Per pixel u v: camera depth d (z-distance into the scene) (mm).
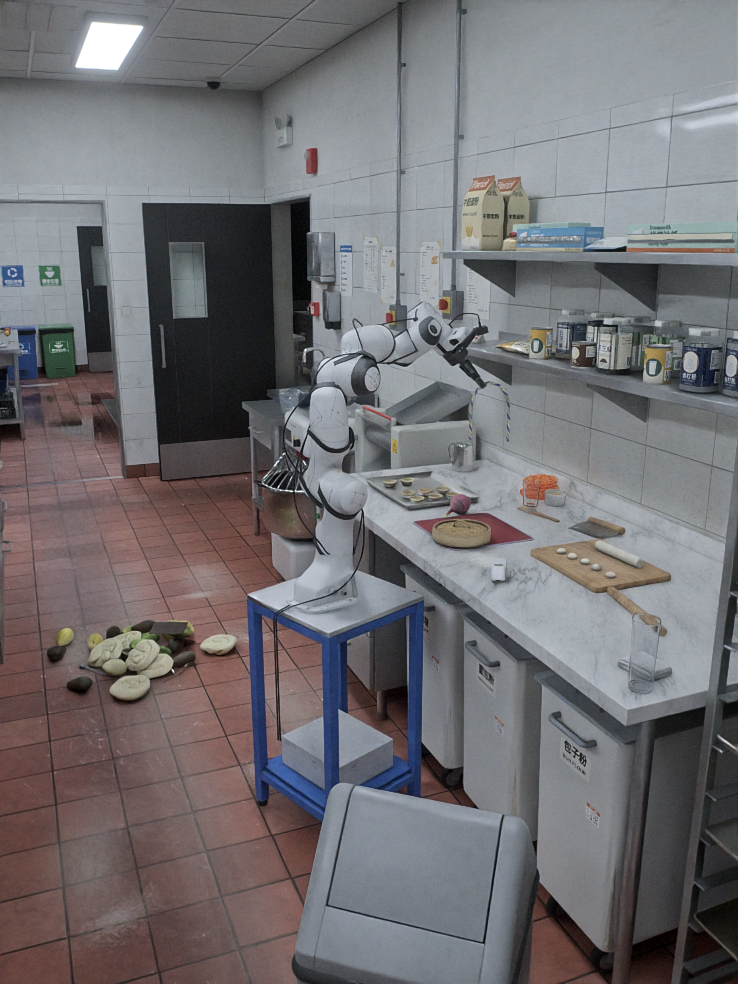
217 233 6423
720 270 2477
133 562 5019
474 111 3651
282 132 5954
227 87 6322
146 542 5359
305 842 2645
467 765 2665
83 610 4353
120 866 2539
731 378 2209
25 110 5941
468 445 3654
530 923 1592
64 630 3953
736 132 2367
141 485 6658
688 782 2013
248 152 6571
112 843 2639
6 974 2149
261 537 5451
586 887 2104
